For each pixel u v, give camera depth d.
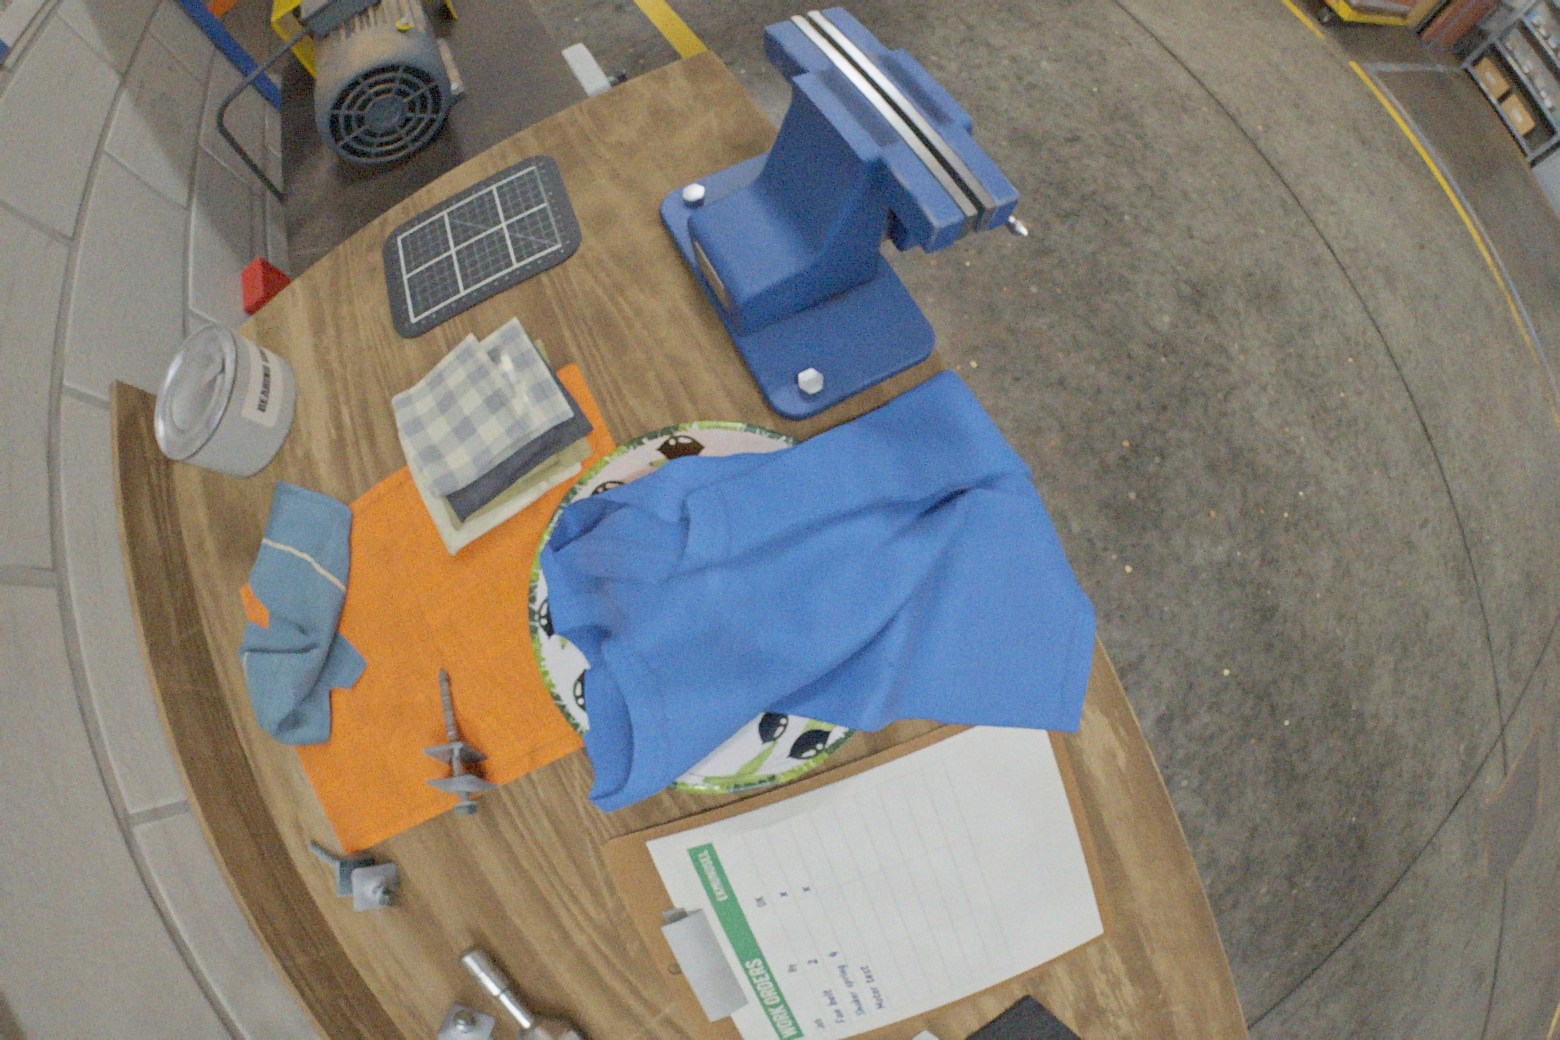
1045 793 0.387
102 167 0.340
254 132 0.756
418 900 0.380
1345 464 1.338
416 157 0.644
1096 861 0.380
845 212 0.321
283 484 0.420
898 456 0.391
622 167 0.455
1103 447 1.343
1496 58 1.435
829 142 0.298
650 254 0.443
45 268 0.263
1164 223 1.429
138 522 0.360
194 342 0.358
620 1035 0.366
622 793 0.322
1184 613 1.292
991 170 0.278
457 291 0.439
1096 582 1.304
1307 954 1.145
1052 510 1.325
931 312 1.386
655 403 0.428
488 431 0.406
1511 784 1.167
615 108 0.465
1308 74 1.570
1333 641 1.274
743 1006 0.363
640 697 0.336
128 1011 0.145
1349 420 1.355
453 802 0.391
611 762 0.340
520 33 0.674
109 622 0.303
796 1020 0.365
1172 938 0.371
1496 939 1.051
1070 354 1.373
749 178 0.437
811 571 0.348
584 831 0.390
